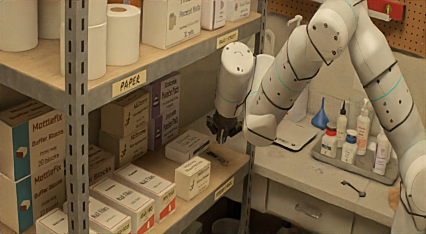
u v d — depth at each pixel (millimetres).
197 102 2563
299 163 2213
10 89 1590
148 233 1632
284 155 2261
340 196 2016
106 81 1292
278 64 1499
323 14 1320
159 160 2018
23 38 1419
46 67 1338
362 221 2019
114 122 1906
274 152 2276
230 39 1771
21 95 1634
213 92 2675
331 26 1309
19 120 1505
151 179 1728
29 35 1431
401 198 1410
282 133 2389
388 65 1376
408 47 2323
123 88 1348
